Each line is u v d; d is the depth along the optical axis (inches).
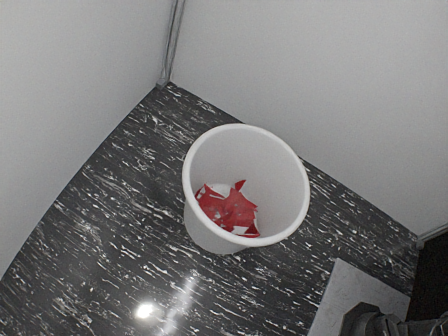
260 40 31.46
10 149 19.08
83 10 18.44
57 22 16.67
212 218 33.37
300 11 26.48
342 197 41.74
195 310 29.61
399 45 23.70
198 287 30.93
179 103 41.84
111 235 31.00
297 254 35.76
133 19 25.89
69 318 25.29
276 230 27.86
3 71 14.36
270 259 34.59
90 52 22.90
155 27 31.11
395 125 30.83
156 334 27.25
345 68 29.04
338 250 37.48
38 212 28.09
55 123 23.82
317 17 26.13
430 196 35.29
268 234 29.32
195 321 29.02
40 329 23.54
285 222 27.51
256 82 36.47
